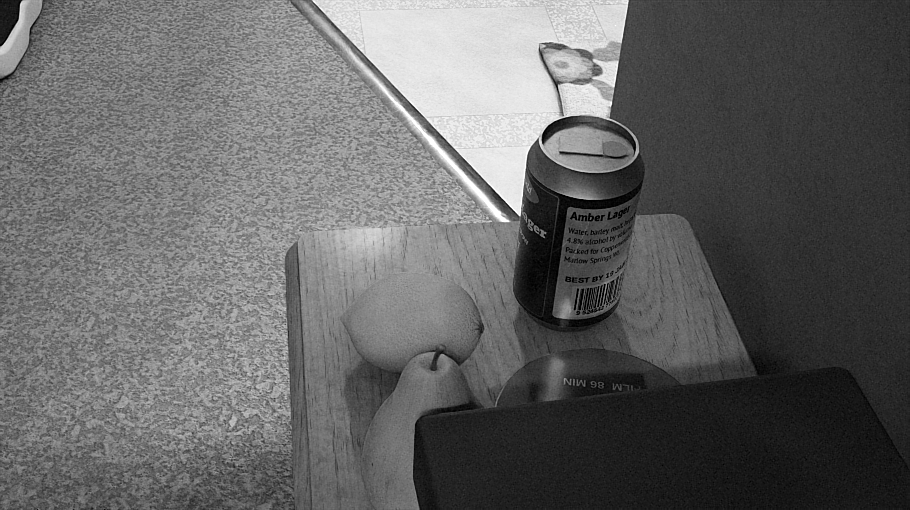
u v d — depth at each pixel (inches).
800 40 25.51
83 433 47.28
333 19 72.74
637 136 37.90
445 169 61.68
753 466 18.99
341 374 26.43
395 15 73.47
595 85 67.49
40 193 58.62
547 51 70.12
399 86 67.43
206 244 56.32
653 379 26.68
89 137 62.34
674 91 34.03
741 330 29.82
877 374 22.86
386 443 21.85
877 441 19.50
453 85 67.78
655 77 35.72
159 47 69.37
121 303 53.01
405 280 25.52
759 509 18.34
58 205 57.98
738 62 29.09
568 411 19.69
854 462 19.15
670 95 34.41
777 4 26.60
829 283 24.73
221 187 59.66
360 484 24.15
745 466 18.98
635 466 18.87
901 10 21.25
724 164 30.40
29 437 46.99
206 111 64.65
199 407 48.62
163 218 57.61
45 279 53.95
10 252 55.22
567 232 25.42
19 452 46.40
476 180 60.86
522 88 67.89
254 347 51.35
